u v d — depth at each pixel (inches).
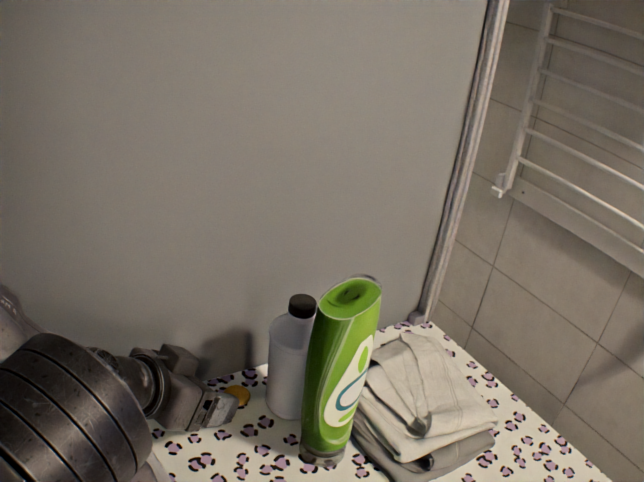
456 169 28.55
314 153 22.99
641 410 36.74
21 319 14.69
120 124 17.36
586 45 36.05
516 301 48.02
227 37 17.97
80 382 7.38
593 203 38.91
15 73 14.05
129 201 19.11
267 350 27.68
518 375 48.99
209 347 25.24
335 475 22.12
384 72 22.77
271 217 23.45
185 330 23.85
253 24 18.25
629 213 36.05
